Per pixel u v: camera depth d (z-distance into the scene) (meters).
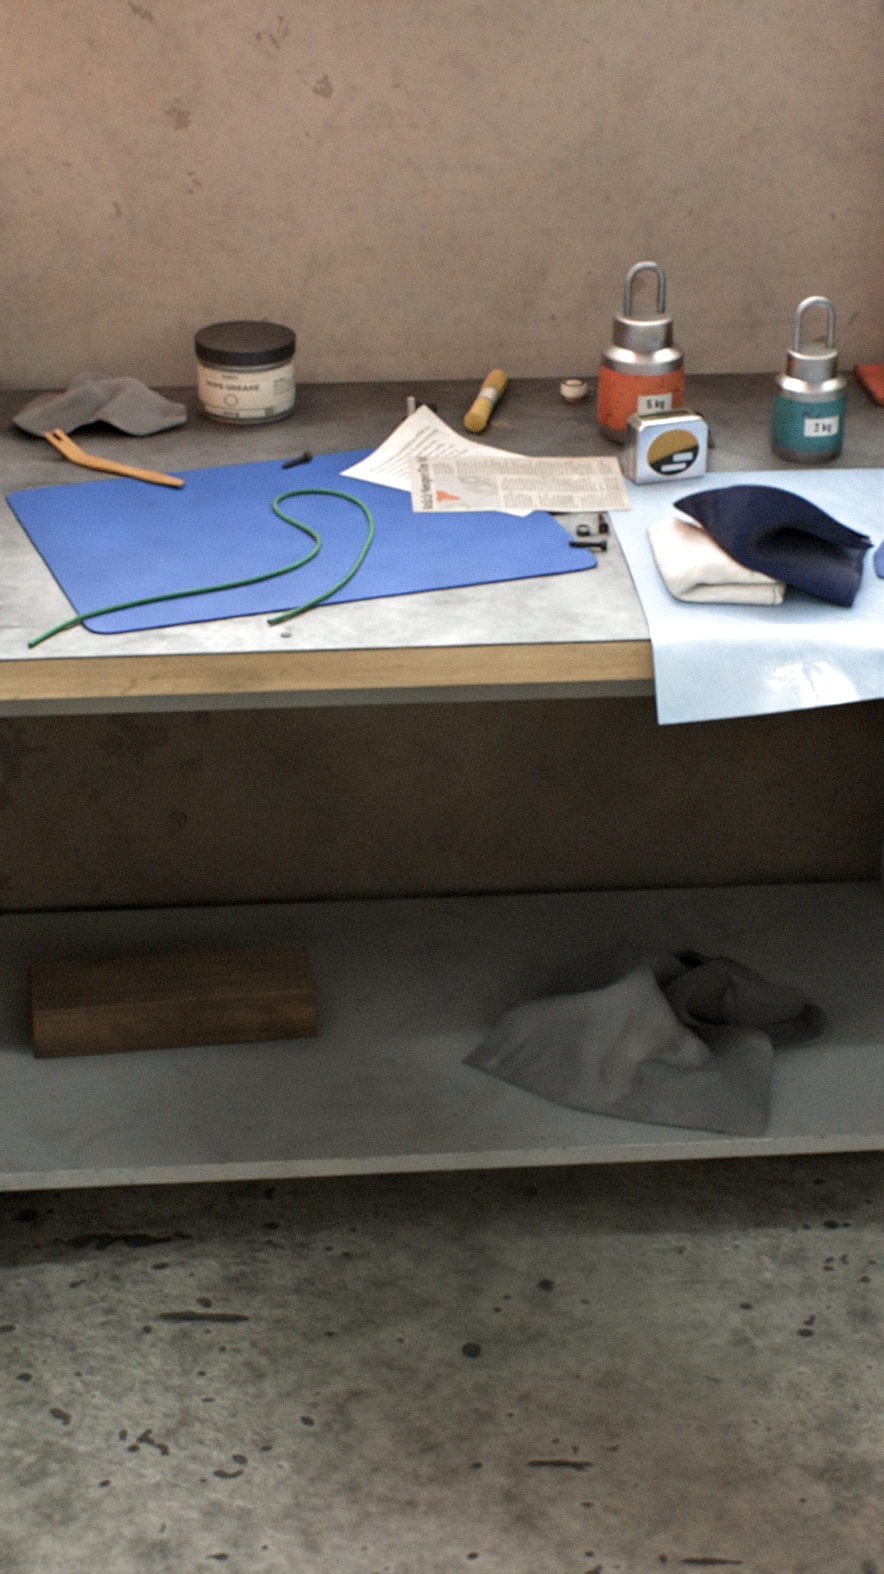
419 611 2.598
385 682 2.545
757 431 3.024
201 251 3.116
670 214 3.146
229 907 3.387
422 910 3.384
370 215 3.116
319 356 3.180
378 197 3.108
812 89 3.100
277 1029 3.119
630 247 3.158
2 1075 3.061
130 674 2.519
